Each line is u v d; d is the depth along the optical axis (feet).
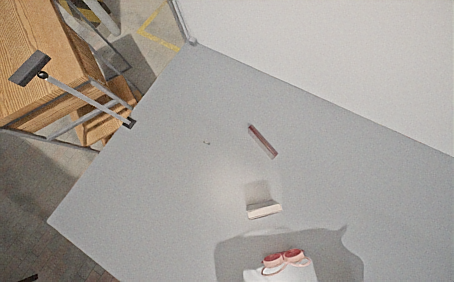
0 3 3.216
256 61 3.225
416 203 2.643
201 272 2.536
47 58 1.797
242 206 2.752
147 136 3.148
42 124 3.110
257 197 2.777
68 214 2.848
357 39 1.996
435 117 2.350
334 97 3.002
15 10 3.148
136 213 2.800
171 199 2.833
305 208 2.699
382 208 2.647
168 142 3.098
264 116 3.143
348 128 3.008
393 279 2.403
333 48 2.238
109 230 2.751
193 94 3.334
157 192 2.873
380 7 1.645
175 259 2.598
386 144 2.903
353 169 2.821
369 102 2.705
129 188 2.913
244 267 2.527
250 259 2.551
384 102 2.562
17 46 2.916
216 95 3.305
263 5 2.216
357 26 1.881
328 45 2.237
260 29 2.559
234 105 3.230
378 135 2.950
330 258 2.506
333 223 2.625
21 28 3.022
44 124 3.131
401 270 2.426
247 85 3.330
